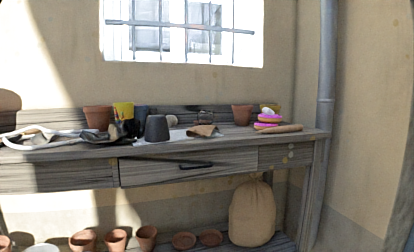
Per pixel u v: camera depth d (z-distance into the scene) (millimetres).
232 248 1038
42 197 956
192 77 1086
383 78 754
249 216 991
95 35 917
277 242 1073
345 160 953
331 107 940
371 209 820
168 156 700
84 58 920
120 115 803
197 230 1184
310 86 1152
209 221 1261
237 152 776
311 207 941
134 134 733
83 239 961
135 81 1006
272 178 1274
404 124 686
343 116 955
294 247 1028
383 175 772
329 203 1051
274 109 1030
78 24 886
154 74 1027
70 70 910
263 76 1207
